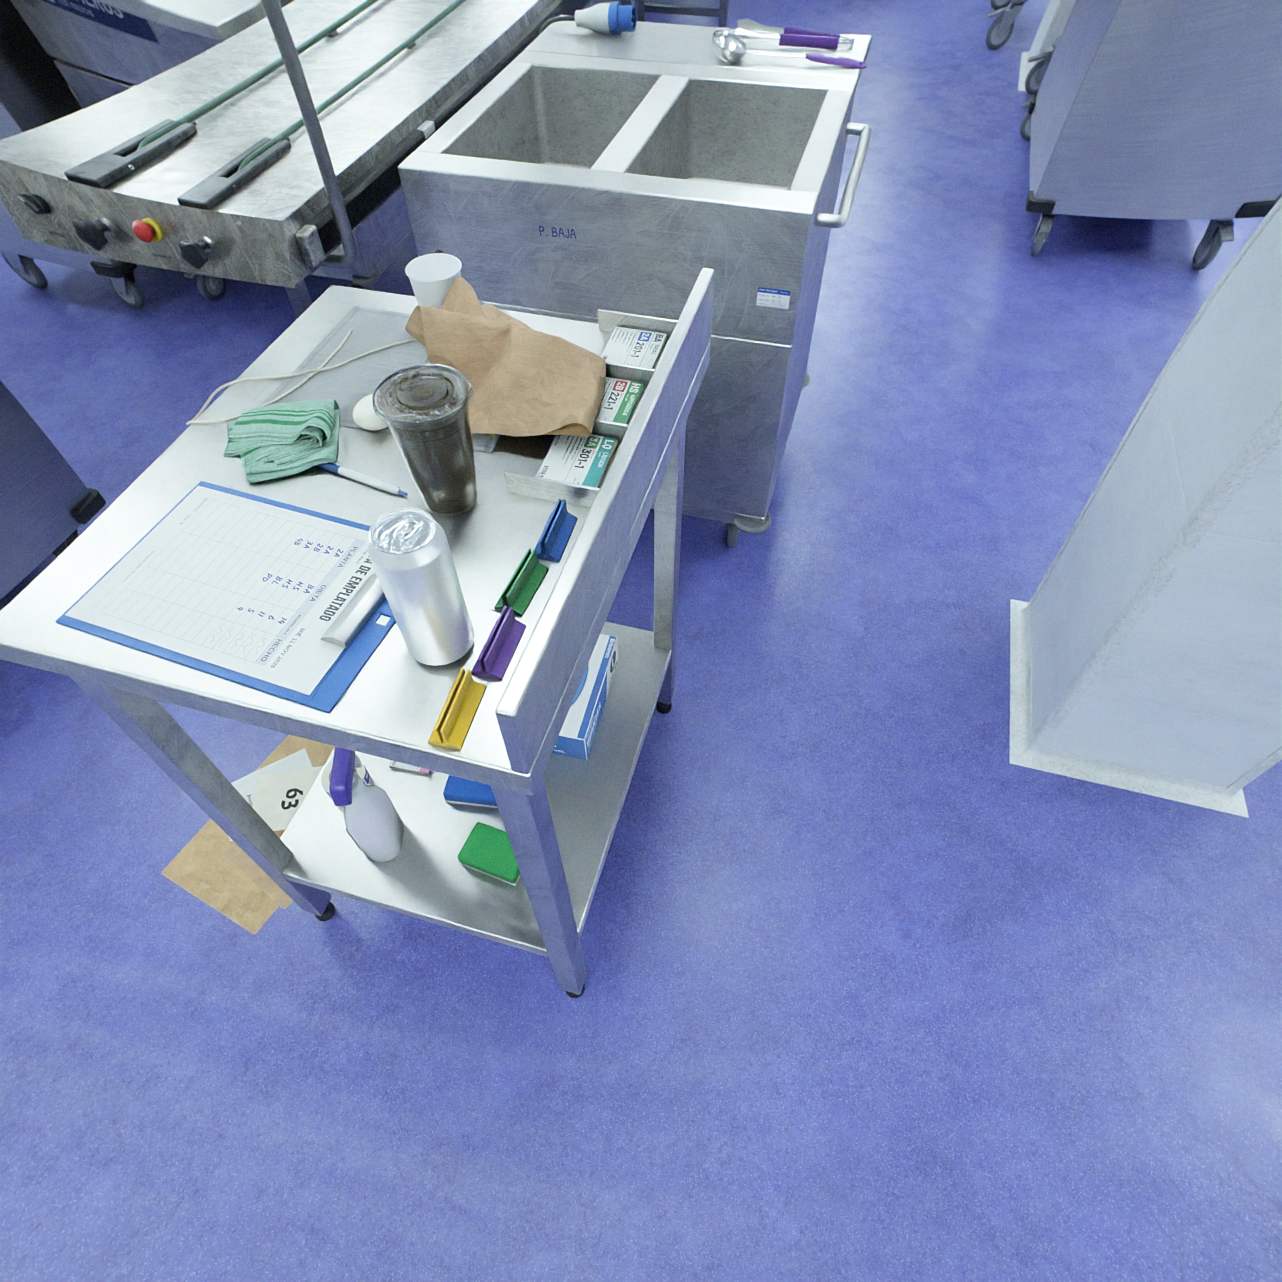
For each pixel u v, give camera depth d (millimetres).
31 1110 1357
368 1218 1244
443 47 1885
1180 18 2519
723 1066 1365
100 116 1592
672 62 1811
